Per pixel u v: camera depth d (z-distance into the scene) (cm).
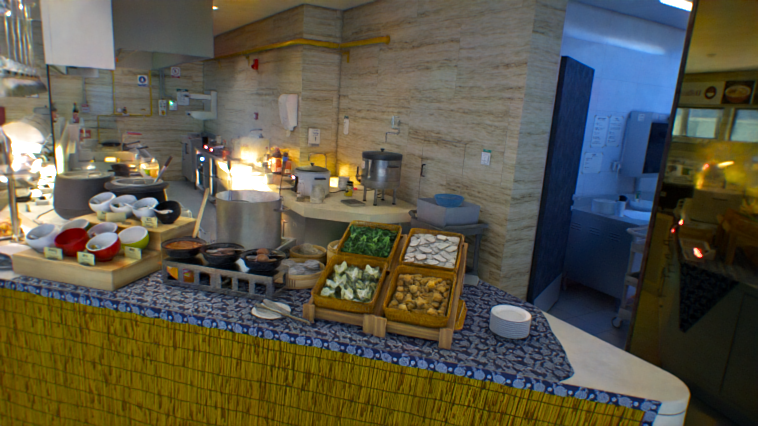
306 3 503.9
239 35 713.7
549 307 430.3
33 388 219.9
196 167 848.6
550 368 169.7
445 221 338.3
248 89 690.5
